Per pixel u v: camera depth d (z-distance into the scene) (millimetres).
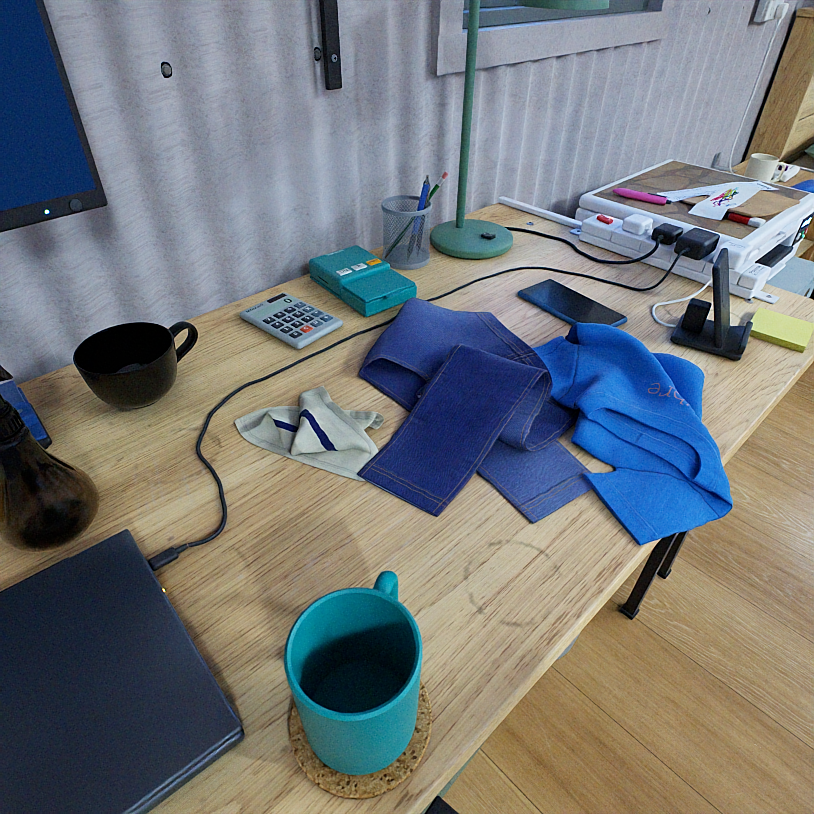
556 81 1197
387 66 877
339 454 600
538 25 1054
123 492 559
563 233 1063
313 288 891
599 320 799
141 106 670
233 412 655
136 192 726
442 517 536
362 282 845
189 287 824
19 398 567
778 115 1998
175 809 353
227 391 686
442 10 893
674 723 1081
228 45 715
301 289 888
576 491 557
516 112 1144
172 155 725
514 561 498
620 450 594
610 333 689
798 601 1283
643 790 994
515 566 494
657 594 1299
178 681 394
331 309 840
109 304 769
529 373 648
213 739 365
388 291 823
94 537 517
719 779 1006
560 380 690
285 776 368
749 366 729
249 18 704
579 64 1222
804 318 825
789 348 762
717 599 1288
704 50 1559
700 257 878
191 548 508
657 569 1156
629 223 960
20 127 463
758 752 1040
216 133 744
